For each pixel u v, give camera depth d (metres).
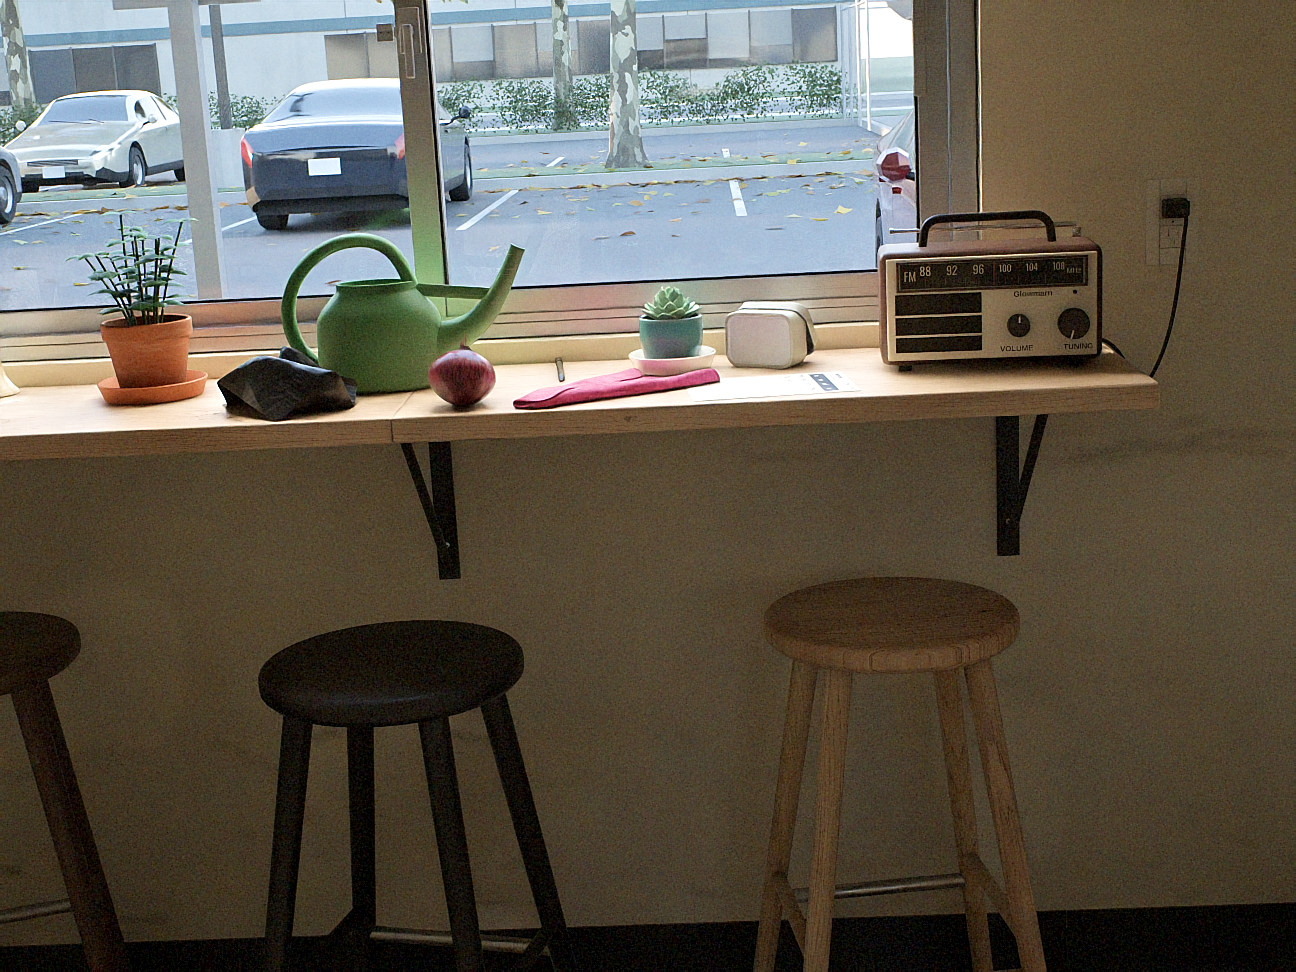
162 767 2.659
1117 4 2.377
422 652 2.234
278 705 2.110
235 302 2.571
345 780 2.655
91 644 2.619
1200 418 2.497
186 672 2.625
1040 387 2.135
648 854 2.667
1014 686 2.591
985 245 2.268
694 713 2.615
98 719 2.645
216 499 2.565
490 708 2.272
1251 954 2.670
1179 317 2.466
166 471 2.558
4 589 2.605
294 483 2.556
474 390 2.182
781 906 2.506
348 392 2.272
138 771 2.662
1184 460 2.510
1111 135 2.415
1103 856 2.646
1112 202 2.435
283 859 2.170
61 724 2.649
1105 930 2.668
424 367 2.337
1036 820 2.636
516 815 2.322
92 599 2.604
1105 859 2.647
